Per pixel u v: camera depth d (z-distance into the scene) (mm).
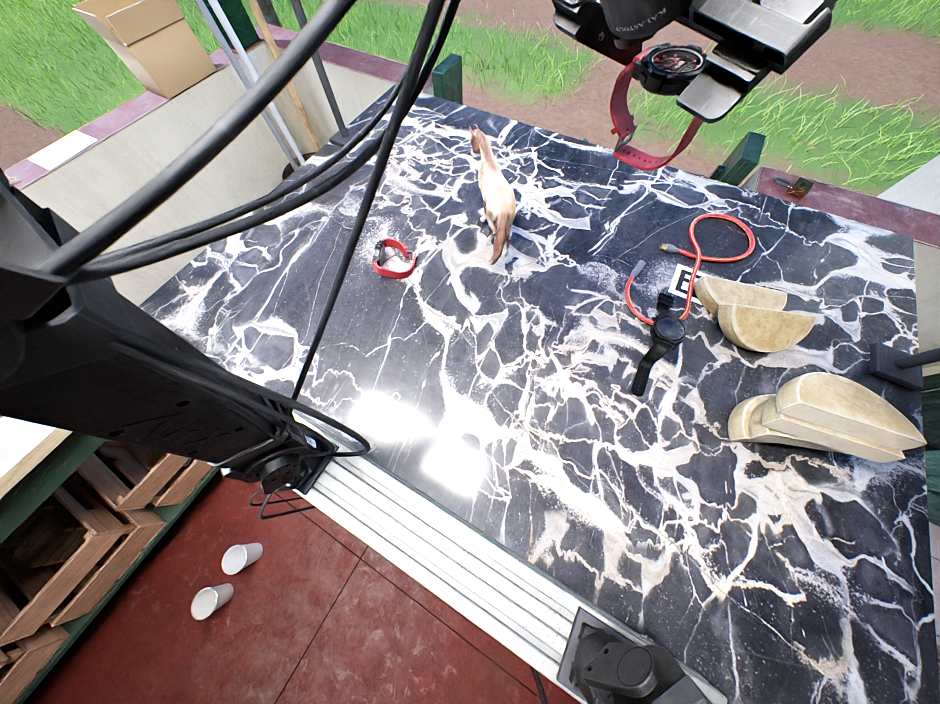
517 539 394
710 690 303
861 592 364
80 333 100
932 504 1031
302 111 1026
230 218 111
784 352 493
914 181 1249
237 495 1239
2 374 92
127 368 132
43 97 2555
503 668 1003
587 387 477
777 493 409
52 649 912
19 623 794
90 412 137
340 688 992
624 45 180
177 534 1187
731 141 1983
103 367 124
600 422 454
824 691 330
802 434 373
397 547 363
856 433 349
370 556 1141
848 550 381
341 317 541
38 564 898
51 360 102
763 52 146
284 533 1179
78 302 99
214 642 1048
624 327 519
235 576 1125
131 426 156
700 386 473
